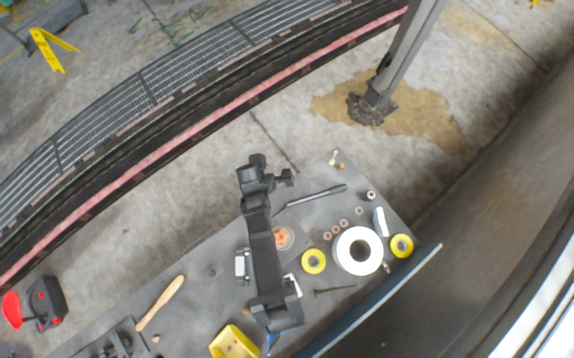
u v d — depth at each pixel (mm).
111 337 692
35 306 1445
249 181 586
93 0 2894
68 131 2201
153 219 1797
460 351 443
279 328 413
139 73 2288
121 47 2446
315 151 1935
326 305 777
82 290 1624
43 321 1410
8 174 1989
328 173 926
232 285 807
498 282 547
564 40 2401
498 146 1743
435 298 720
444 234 1140
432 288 790
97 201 1722
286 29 2400
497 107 2039
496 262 626
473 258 749
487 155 1745
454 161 1873
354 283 797
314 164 939
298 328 757
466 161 1870
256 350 712
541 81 2156
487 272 622
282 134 1993
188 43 2428
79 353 712
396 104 2045
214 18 2506
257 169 597
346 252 730
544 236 522
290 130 2003
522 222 676
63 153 2050
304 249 827
